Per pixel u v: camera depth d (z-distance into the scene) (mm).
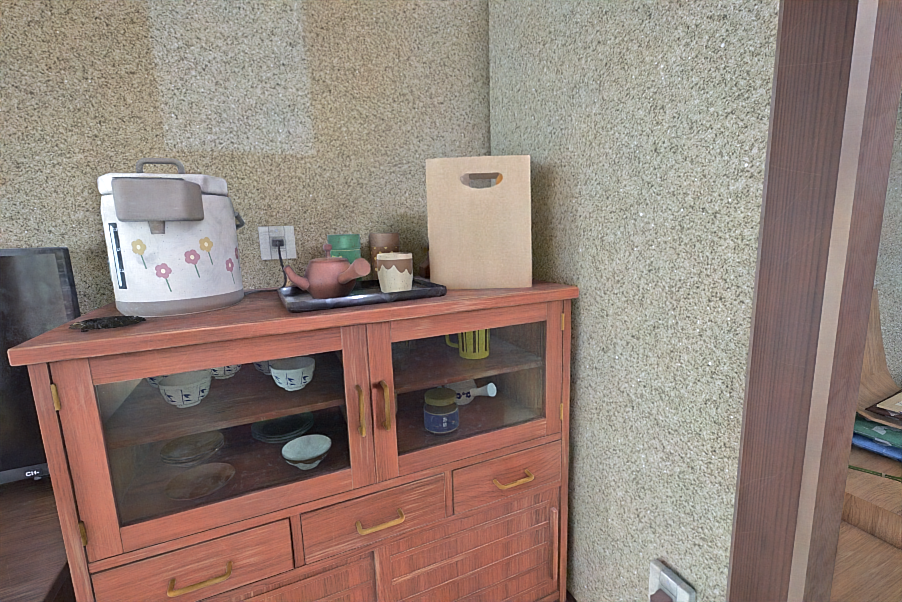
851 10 464
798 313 539
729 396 655
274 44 994
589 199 893
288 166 1043
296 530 731
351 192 1114
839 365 528
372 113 1108
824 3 485
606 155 838
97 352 567
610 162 830
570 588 1091
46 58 836
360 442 755
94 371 580
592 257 902
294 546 734
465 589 909
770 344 573
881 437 1462
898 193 1744
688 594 726
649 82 732
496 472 888
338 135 1081
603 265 874
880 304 1829
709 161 648
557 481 967
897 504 1237
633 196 787
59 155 864
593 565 997
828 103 490
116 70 882
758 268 581
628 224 804
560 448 954
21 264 734
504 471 897
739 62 595
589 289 919
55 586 612
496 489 894
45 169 858
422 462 814
